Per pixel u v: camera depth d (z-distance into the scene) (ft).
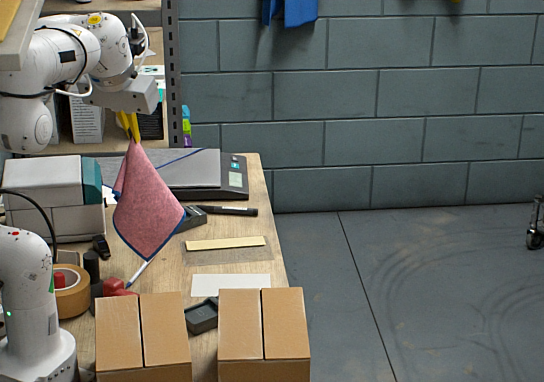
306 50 11.706
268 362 4.782
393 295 11.165
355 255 11.921
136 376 4.704
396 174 12.755
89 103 5.406
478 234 12.471
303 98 12.017
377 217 12.788
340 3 11.475
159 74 9.218
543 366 10.076
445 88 12.235
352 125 12.302
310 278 11.429
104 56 4.997
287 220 12.642
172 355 4.770
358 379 9.796
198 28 11.372
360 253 11.966
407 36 11.809
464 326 10.665
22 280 4.664
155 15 7.448
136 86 5.232
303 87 11.943
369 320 10.711
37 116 4.439
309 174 12.564
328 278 11.441
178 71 7.694
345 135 12.358
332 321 10.673
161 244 5.890
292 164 12.456
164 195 5.784
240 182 7.151
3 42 3.852
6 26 3.939
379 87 12.093
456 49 11.991
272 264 6.302
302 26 11.547
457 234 12.455
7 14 4.084
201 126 12.002
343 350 10.215
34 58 4.344
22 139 4.415
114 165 7.482
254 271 6.221
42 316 4.819
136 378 4.710
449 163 12.796
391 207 13.000
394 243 12.206
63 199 6.270
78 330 5.602
